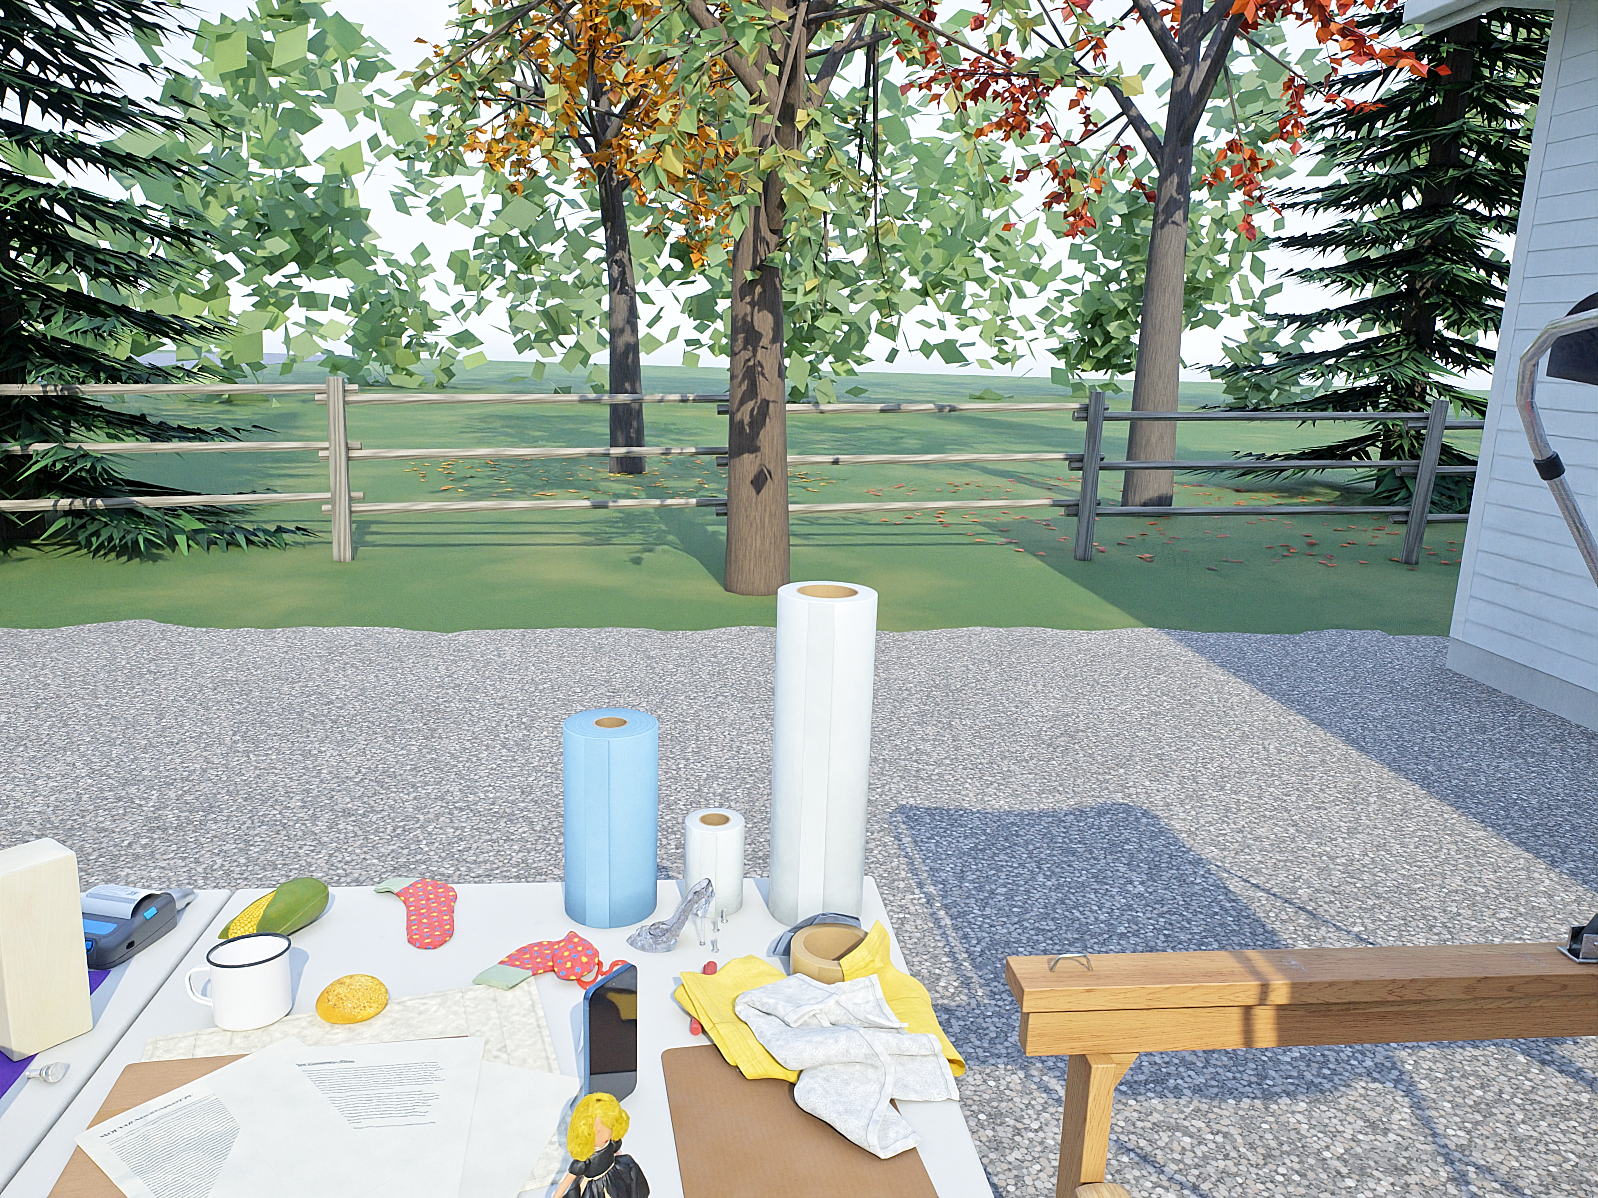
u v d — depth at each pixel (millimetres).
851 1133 1110
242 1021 1253
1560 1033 1769
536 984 1377
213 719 4423
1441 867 3495
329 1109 1130
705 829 1527
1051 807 3846
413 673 5090
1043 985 1631
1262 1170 2174
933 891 3229
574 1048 1257
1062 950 2938
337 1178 1041
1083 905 3178
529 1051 1243
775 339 6649
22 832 3412
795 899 1517
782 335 6736
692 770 4065
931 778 4065
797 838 1498
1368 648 6086
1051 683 5261
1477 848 3640
